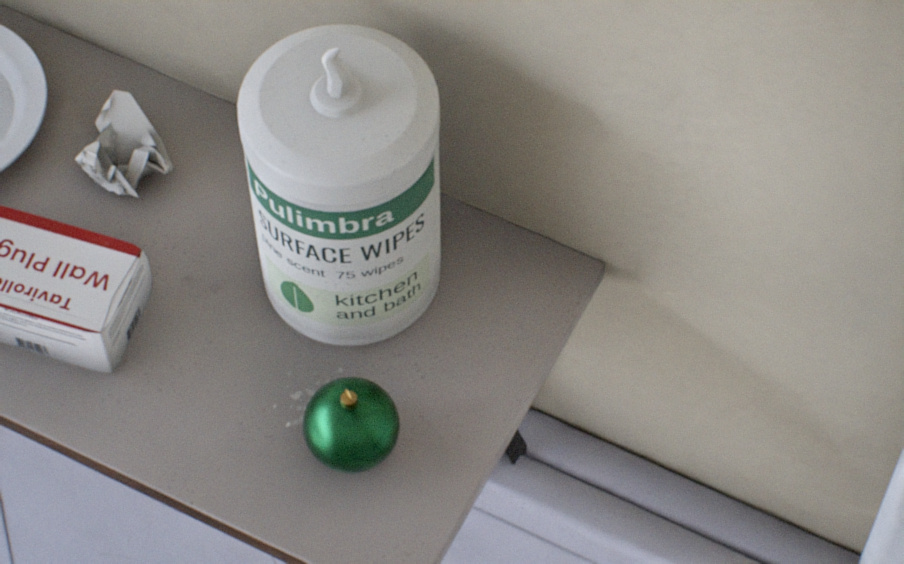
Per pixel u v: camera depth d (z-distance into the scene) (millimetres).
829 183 1229
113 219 1430
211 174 1449
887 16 1094
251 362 1373
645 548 1552
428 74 1256
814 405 1432
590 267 1410
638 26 1198
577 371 1552
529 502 1573
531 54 1268
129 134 1444
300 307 1349
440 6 1274
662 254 1373
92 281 1345
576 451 1602
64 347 1353
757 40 1158
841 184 1224
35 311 1333
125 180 1424
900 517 1162
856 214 1240
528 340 1381
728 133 1237
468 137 1373
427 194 1281
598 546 1564
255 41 1405
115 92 1437
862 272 1283
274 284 1354
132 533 1905
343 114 1232
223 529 1322
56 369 1370
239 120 1241
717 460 1558
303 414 1353
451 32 1290
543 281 1404
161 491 1325
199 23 1420
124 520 1895
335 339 1369
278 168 1223
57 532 1976
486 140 1366
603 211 1367
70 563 2010
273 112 1236
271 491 1325
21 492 1952
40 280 1345
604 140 1303
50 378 1367
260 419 1351
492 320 1389
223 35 1418
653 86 1236
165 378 1367
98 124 1443
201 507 1319
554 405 1612
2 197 1440
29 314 1332
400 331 1379
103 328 1327
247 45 1413
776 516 1583
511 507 1583
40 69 1474
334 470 1333
